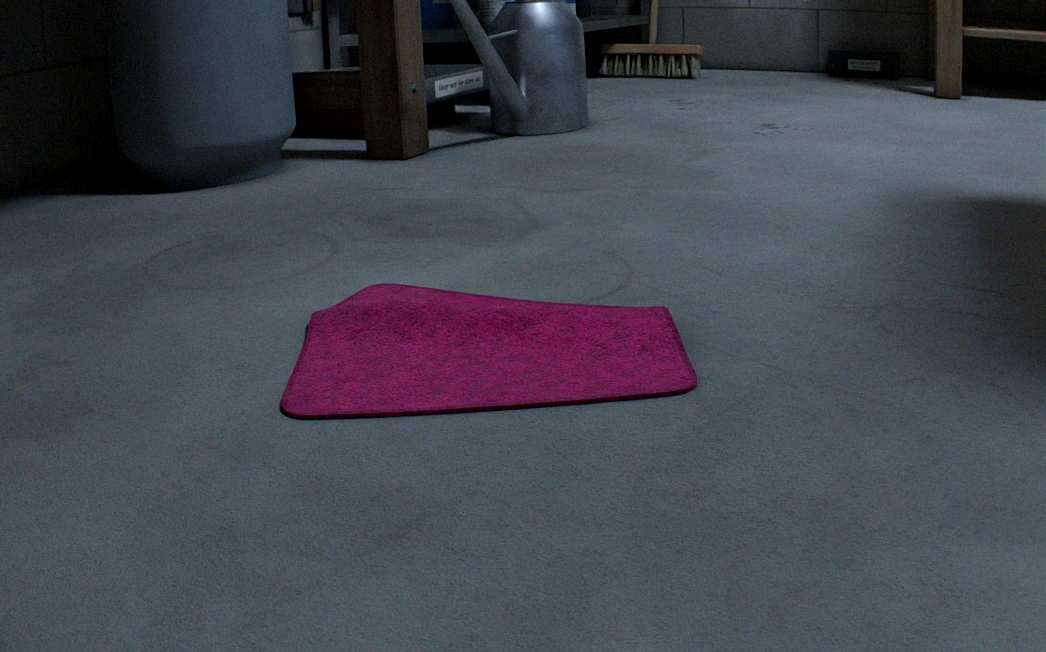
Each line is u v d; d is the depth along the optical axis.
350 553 0.390
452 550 0.395
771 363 0.598
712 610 0.340
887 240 0.875
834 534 0.388
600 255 0.869
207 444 0.496
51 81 1.367
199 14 1.160
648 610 0.343
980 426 0.476
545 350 0.628
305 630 0.328
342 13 2.109
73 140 1.433
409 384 0.579
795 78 2.503
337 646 0.318
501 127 1.619
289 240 0.957
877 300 0.706
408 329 0.660
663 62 2.546
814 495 0.426
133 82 1.182
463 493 0.449
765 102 1.973
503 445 0.502
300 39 2.057
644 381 0.574
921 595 0.329
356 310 0.678
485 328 0.657
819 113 1.789
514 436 0.512
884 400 0.527
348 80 1.429
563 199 1.105
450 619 0.341
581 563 0.382
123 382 0.580
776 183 1.154
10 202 1.218
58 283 0.810
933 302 0.691
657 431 0.511
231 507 0.426
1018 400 0.502
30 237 0.998
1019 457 0.433
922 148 1.379
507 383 0.578
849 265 0.802
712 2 2.749
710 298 0.735
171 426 0.517
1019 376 0.536
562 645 0.322
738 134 1.546
